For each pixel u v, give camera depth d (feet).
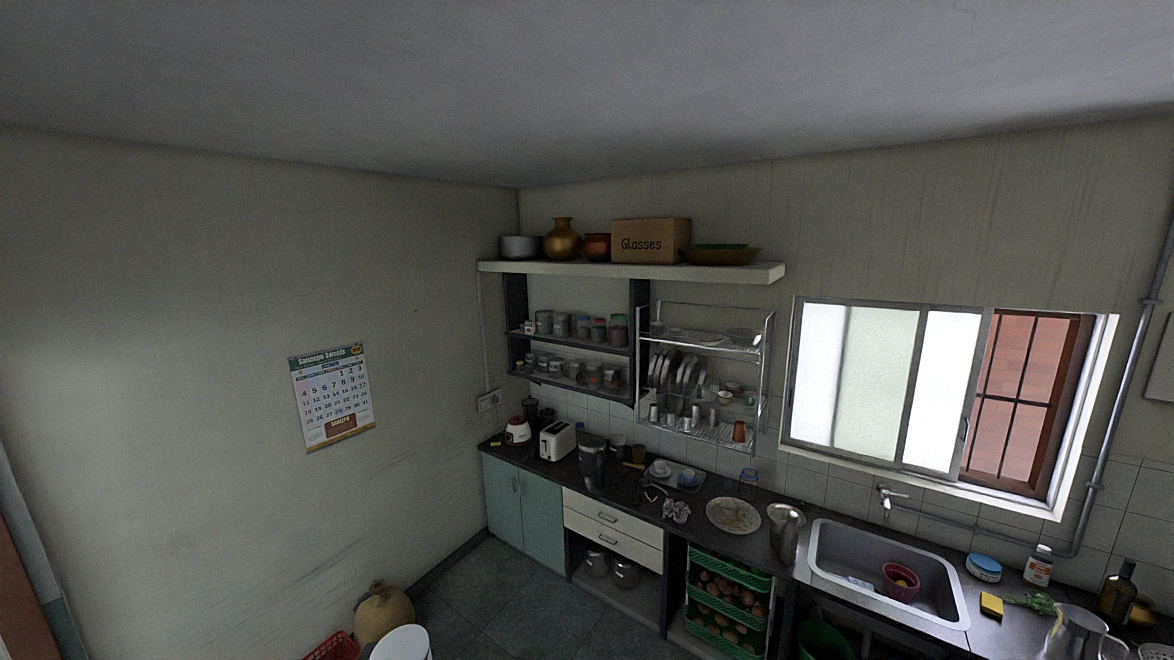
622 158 6.134
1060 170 4.719
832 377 6.789
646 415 8.799
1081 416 5.152
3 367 3.946
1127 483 4.897
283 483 6.133
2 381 3.949
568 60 2.673
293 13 2.047
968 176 5.177
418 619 7.885
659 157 6.113
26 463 4.122
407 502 8.013
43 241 4.065
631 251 6.861
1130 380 4.663
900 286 5.812
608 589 8.258
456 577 8.853
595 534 7.768
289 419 6.109
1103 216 4.601
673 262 6.554
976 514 5.818
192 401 5.157
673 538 7.095
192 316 5.071
